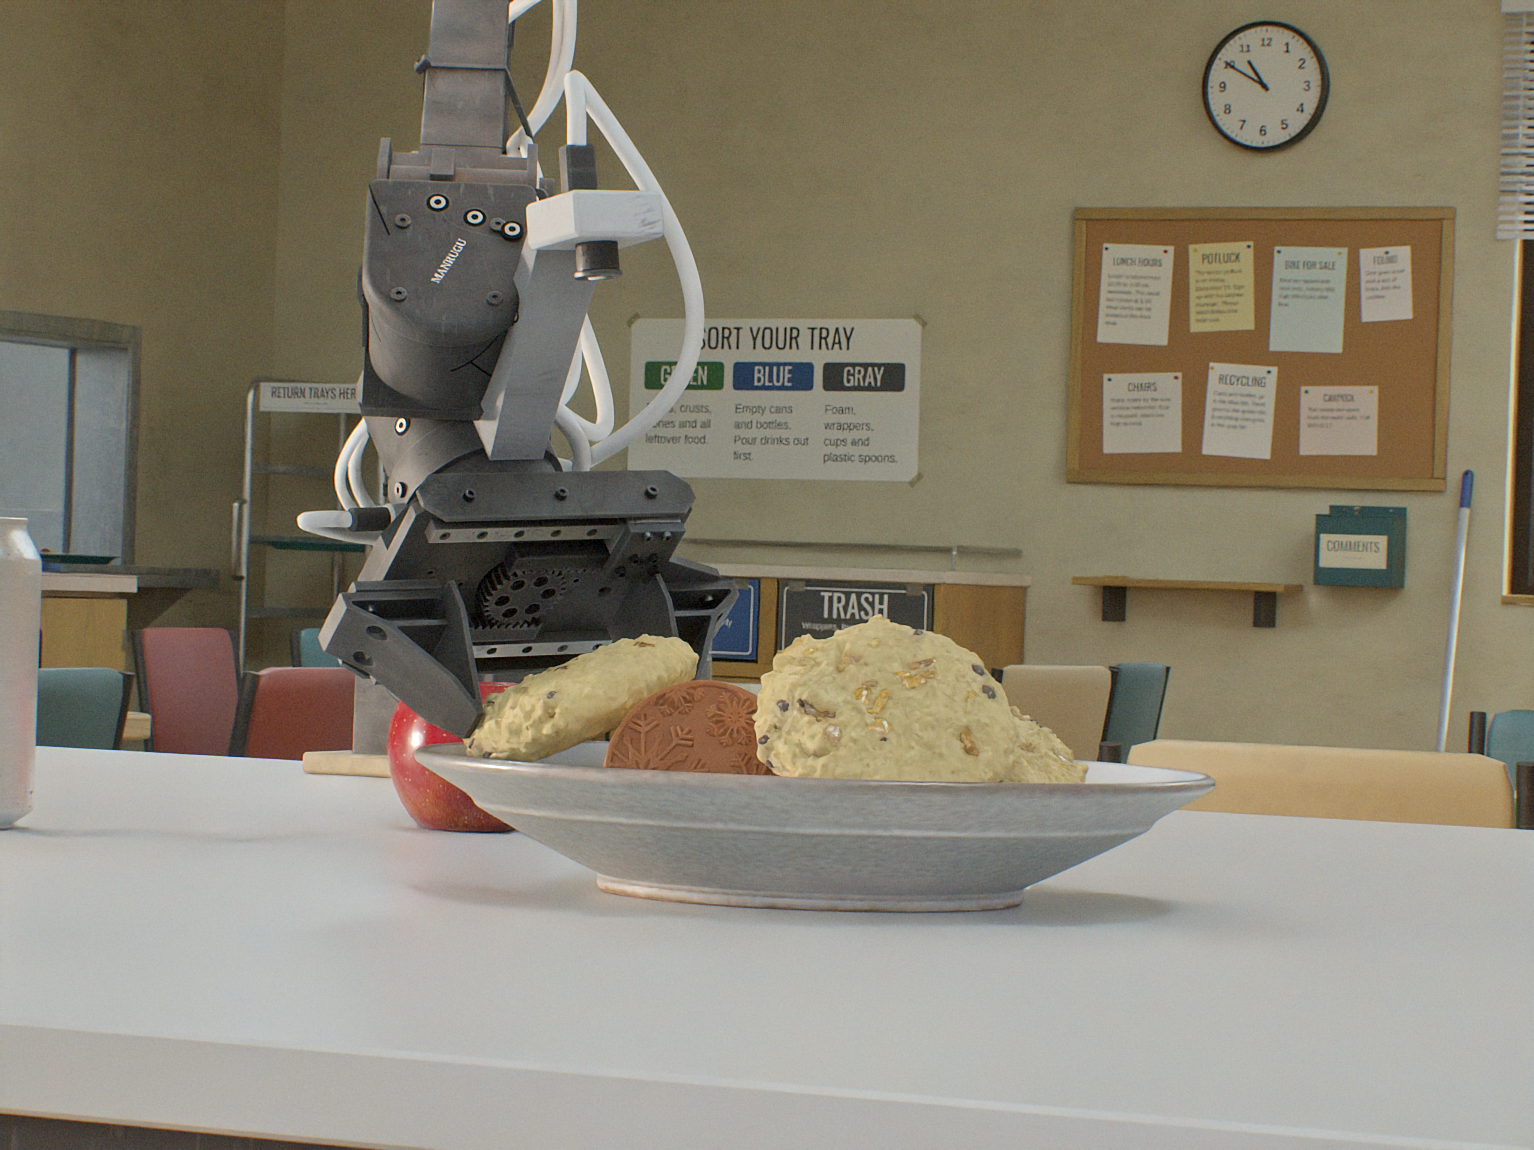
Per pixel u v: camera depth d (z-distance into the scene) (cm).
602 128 157.8
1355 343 1124.8
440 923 138.7
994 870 149.7
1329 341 1127.5
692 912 147.1
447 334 158.6
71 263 1158.8
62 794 206.4
